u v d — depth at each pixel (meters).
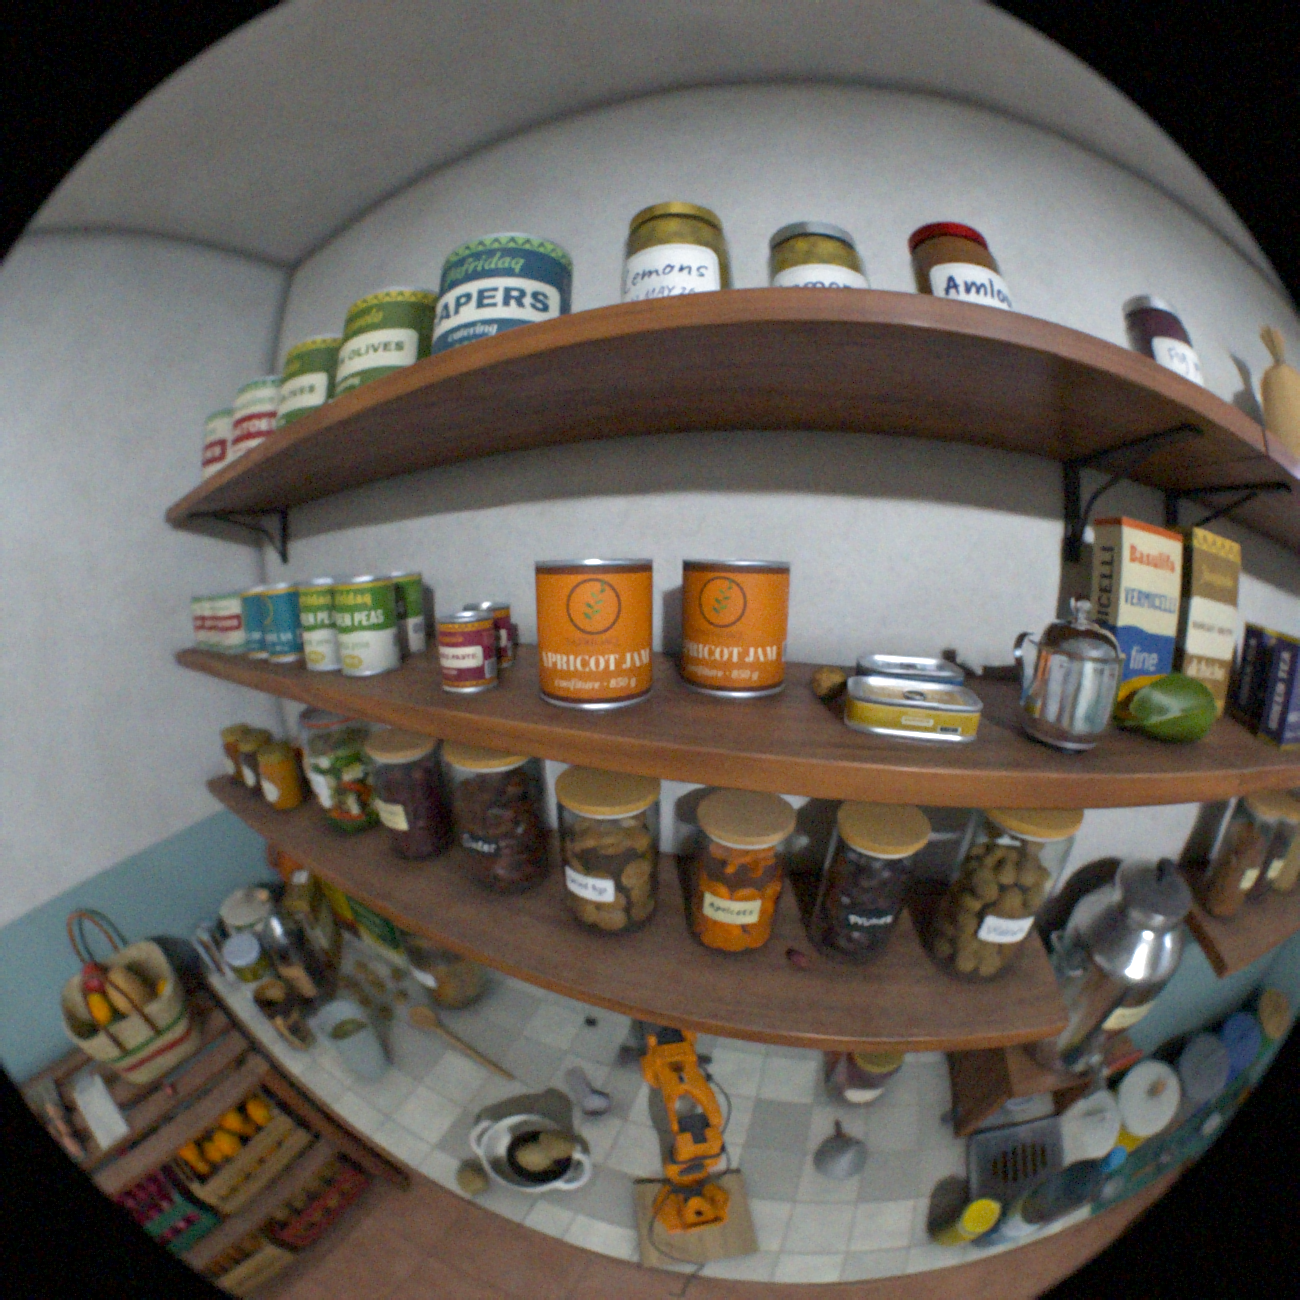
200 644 0.666
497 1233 0.548
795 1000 0.376
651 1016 0.384
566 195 0.471
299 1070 0.469
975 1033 0.274
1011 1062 0.328
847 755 0.278
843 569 0.496
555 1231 0.288
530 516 0.613
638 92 0.356
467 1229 0.539
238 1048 0.460
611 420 0.463
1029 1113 0.310
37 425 0.219
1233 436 0.096
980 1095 0.354
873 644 0.502
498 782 0.553
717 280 0.304
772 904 0.444
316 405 0.473
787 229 0.301
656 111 0.376
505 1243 0.514
